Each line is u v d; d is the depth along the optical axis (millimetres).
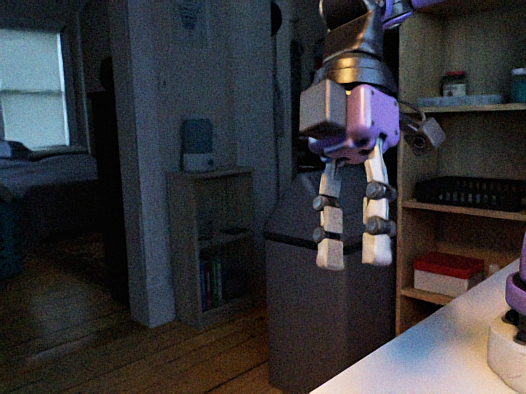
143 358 2172
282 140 3045
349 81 363
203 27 2553
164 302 2519
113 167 2670
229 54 2651
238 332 2404
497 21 1653
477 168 1765
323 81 362
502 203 1575
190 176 2312
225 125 2732
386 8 424
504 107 1423
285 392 1873
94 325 2537
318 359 1699
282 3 2931
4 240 3275
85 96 6508
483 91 1715
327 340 1657
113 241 2785
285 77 3009
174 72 2465
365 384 526
